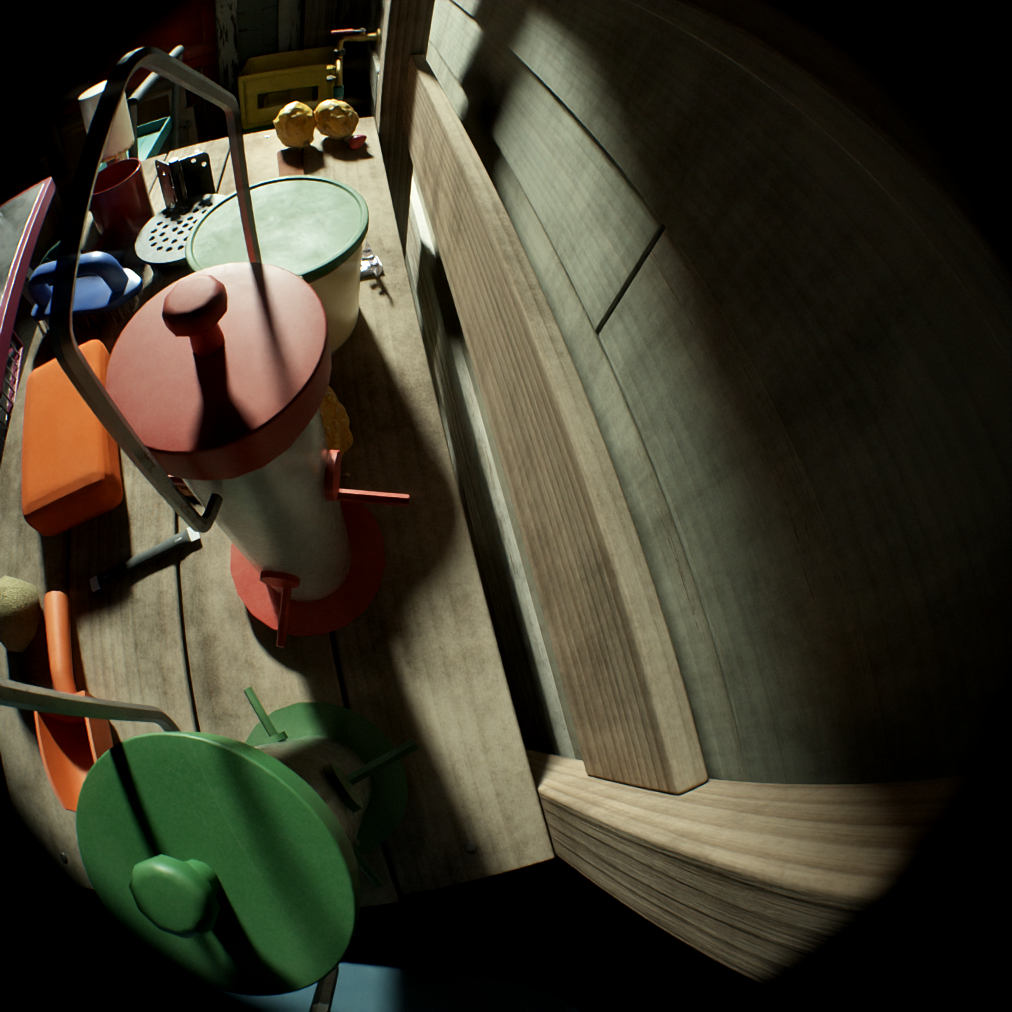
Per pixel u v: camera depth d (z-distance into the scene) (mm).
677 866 144
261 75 1351
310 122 561
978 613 114
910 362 139
